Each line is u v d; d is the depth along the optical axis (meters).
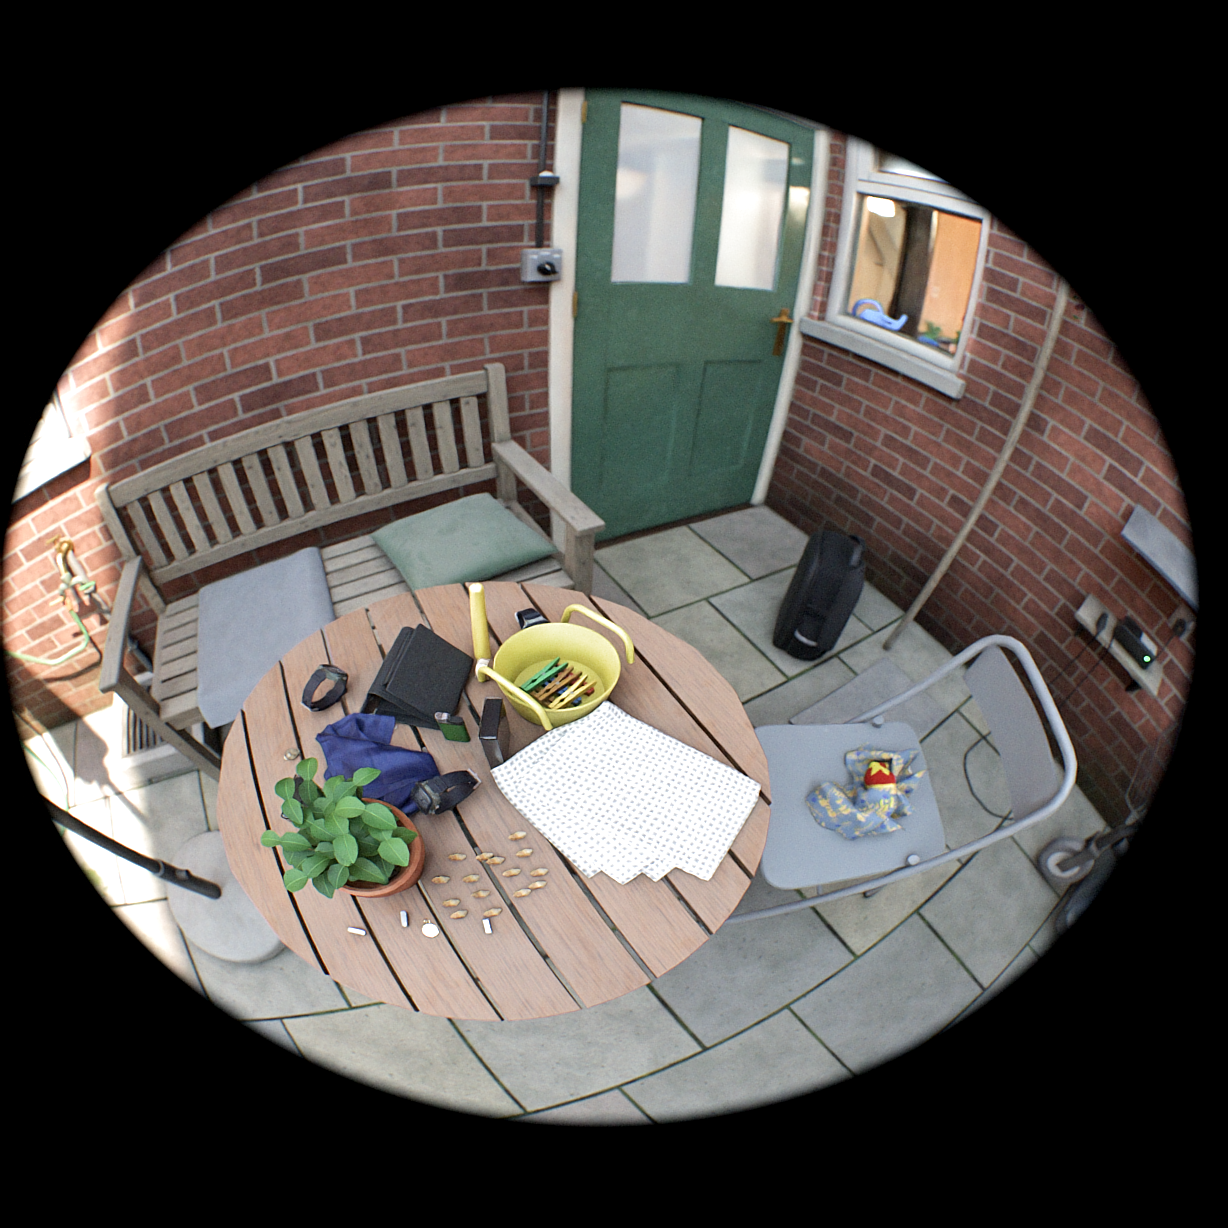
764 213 1.223
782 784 0.865
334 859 0.362
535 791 0.563
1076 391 0.877
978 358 1.129
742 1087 0.640
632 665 0.736
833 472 1.917
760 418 1.966
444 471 1.420
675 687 0.710
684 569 1.981
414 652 0.638
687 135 0.893
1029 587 1.302
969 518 1.272
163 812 1.074
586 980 0.410
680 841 0.529
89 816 0.968
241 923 0.833
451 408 1.360
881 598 1.907
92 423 0.763
